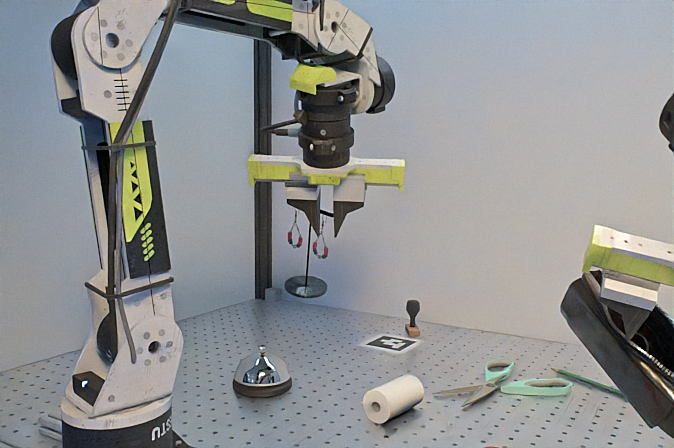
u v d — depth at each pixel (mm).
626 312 484
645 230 1036
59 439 714
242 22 654
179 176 1230
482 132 1168
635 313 480
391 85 731
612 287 470
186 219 1253
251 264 1439
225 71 1325
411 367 983
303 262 1410
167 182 1204
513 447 710
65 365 977
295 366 982
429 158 1228
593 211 1076
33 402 828
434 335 1164
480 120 1168
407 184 1258
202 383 904
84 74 490
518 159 1137
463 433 746
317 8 644
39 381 906
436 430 753
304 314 1314
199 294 1298
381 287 1309
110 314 516
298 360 1012
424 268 1253
